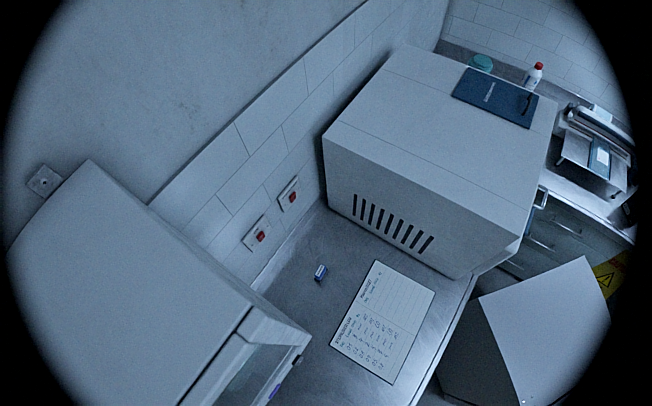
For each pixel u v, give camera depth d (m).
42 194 0.257
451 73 0.770
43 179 0.251
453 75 0.765
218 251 0.619
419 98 0.729
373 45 0.778
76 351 0.187
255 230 0.697
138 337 0.192
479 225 0.581
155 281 0.212
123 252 0.226
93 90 0.268
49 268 0.223
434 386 1.446
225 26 0.369
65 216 0.250
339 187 0.850
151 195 0.403
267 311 0.246
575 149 0.997
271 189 0.687
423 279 0.888
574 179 1.011
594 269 1.370
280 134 0.604
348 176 0.764
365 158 0.650
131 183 0.364
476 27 1.247
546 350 0.776
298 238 0.991
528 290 0.875
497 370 0.828
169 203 0.432
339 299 0.880
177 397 0.171
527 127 0.648
